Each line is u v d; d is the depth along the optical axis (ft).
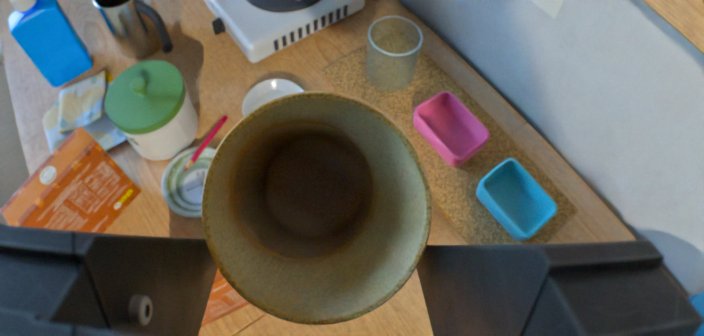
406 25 2.269
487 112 2.007
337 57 2.143
